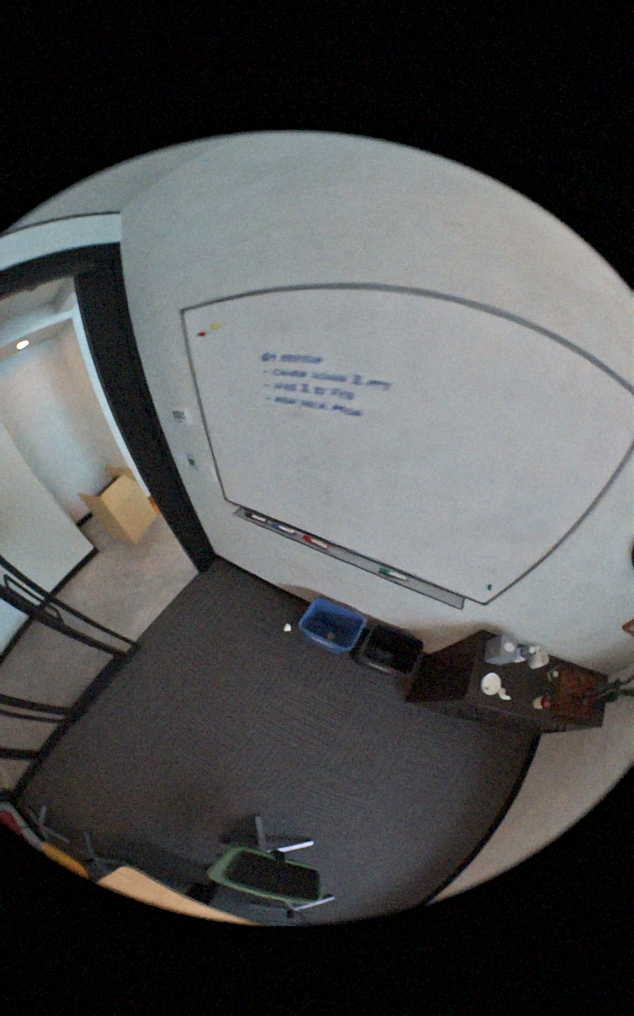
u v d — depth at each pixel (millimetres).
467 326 288
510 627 804
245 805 778
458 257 172
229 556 1964
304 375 585
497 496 517
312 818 700
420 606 1081
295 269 352
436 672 1135
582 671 557
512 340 248
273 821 685
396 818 611
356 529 932
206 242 318
